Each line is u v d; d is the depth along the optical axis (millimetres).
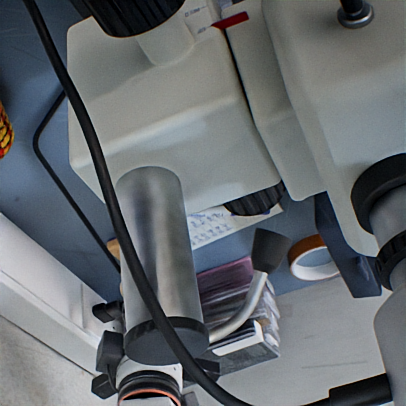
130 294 257
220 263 826
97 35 314
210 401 904
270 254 506
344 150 218
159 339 247
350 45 198
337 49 200
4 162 623
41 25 258
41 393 756
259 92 249
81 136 282
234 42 269
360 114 199
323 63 200
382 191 220
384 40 192
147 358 261
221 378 910
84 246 767
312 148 230
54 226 726
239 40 268
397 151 216
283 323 899
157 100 269
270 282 880
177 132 264
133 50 293
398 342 193
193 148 274
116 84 287
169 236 264
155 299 234
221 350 801
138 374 614
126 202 278
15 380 714
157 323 231
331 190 250
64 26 483
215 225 740
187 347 255
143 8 236
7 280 665
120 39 302
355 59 195
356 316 849
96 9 241
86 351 819
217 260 819
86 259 792
